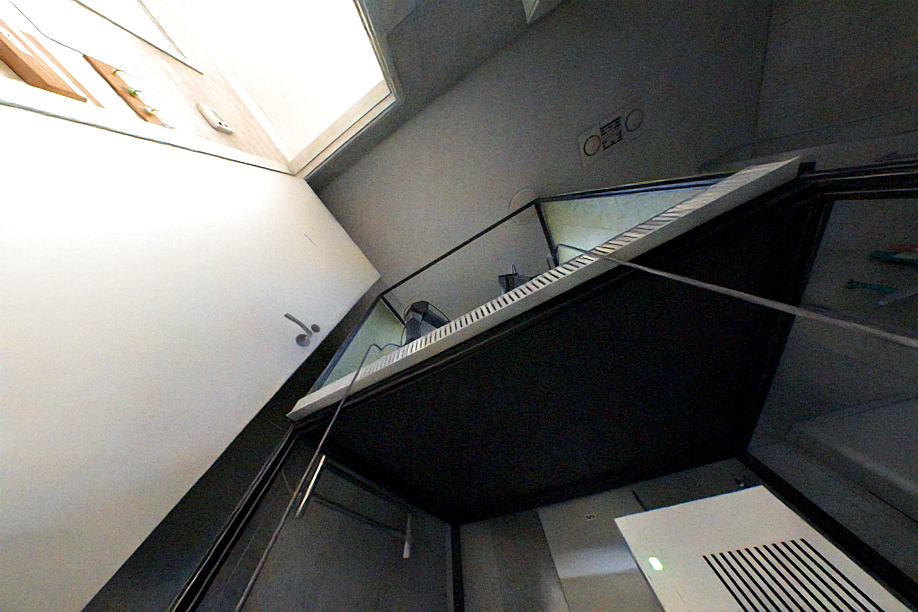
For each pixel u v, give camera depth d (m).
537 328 0.358
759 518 0.247
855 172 0.236
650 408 0.533
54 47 0.614
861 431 0.669
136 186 0.534
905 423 0.638
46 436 0.289
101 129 0.555
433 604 0.893
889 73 1.024
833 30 1.107
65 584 0.254
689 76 1.395
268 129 1.470
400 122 1.451
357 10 0.676
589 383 0.477
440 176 1.674
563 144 1.581
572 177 1.691
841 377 0.876
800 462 0.771
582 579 0.659
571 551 0.718
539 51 1.331
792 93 1.322
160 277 0.491
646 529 0.287
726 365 0.460
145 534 0.318
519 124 1.518
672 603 0.235
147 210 0.531
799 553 0.219
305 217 1.163
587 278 0.330
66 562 0.261
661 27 1.281
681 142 1.581
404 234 1.892
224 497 0.517
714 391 0.506
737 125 1.531
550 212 1.076
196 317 0.516
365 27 0.743
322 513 0.694
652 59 1.353
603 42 1.313
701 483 0.858
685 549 0.258
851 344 0.935
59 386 0.316
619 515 0.727
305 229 1.109
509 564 0.959
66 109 0.501
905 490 0.569
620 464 0.686
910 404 0.658
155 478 0.352
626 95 1.443
